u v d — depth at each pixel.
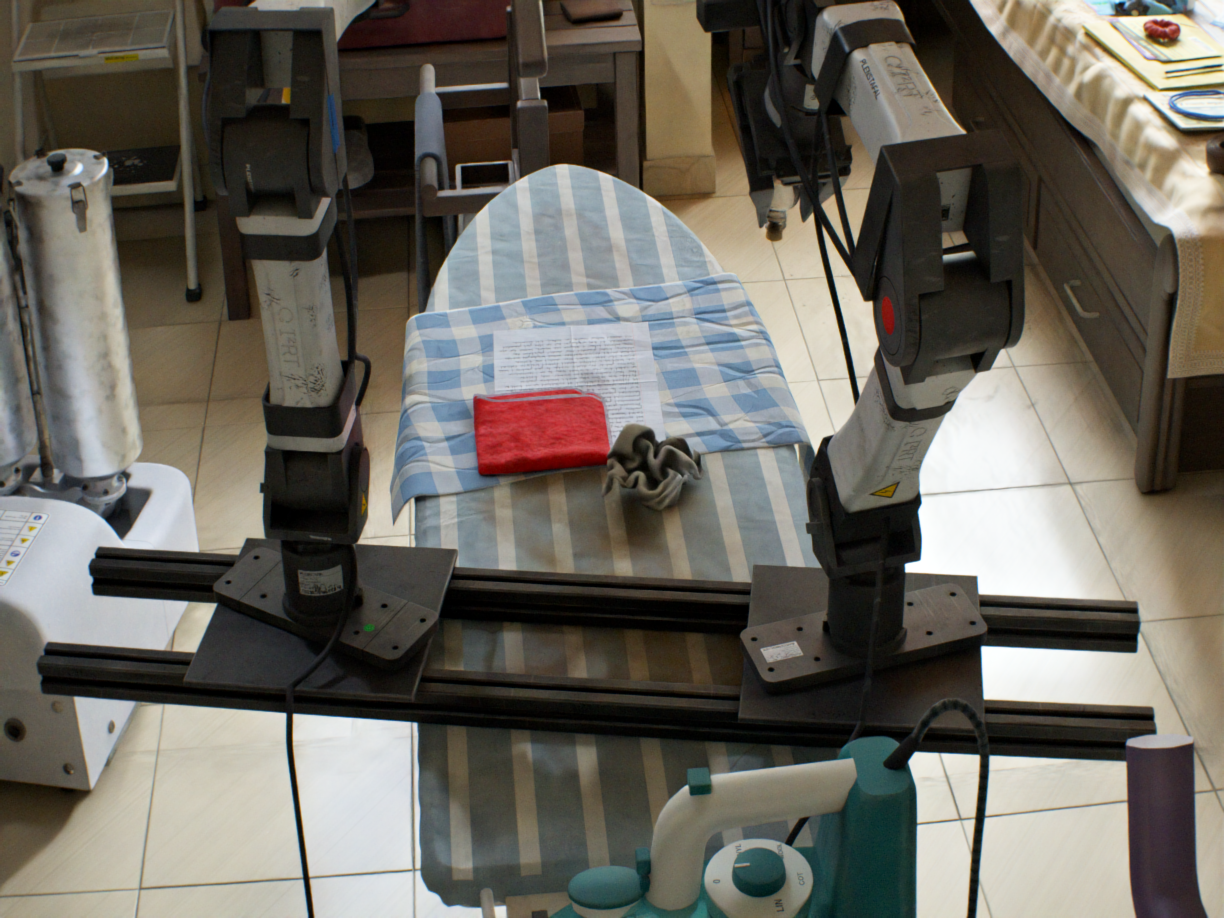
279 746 3.116
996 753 1.603
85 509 2.998
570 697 1.630
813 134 1.650
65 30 4.276
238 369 4.072
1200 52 3.937
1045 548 3.503
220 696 1.669
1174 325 3.404
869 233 1.386
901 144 1.353
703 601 1.733
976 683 1.621
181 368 4.081
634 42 4.041
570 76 4.080
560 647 1.737
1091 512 3.590
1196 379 3.528
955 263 1.375
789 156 1.660
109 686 1.681
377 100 4.670
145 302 4.320
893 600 1.621
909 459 1.520
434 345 2.162
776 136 1.659
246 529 3.603
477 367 2.127
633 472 1.942
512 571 1.773
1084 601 1.718
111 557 1.808
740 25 1.686
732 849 1.419
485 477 1.955
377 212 4.225
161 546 3.240
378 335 4.172
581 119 4.304
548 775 1.603
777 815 1.351
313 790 3.031
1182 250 3.348
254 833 2.954
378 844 2.933
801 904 1.374
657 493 1.904
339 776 3.057
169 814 2.989
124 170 4.256
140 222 4.644
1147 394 3.548
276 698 1.666
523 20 2.572
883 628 1.628
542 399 2.053
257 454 3.807
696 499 1.918
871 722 1.586
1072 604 1.715
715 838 1.539
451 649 1.738
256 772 3.066
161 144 4.661
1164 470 3.595
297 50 1.482
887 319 1.386
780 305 4.239
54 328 3.075
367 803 3.006
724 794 1.347
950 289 1.363
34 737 2.959
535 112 2.614
